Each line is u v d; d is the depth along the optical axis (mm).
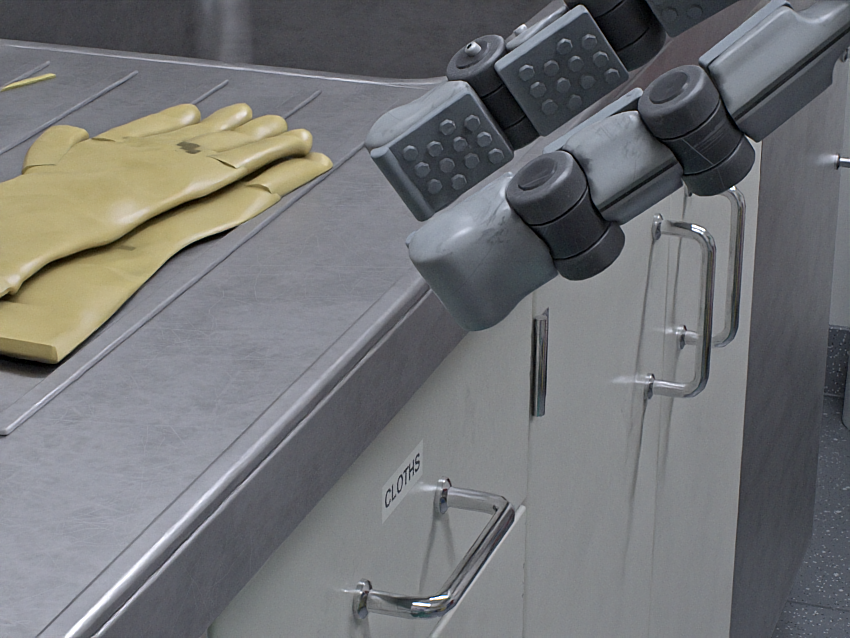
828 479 2922
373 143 435
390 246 1034
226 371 901
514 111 438
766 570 2244
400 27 1807
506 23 1778
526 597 1313
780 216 2052
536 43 430
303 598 957
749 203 1822
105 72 1291
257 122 1148
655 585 1661
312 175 1110
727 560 1941
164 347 923
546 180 388
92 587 721
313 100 1243
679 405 1658
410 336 966
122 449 834
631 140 390
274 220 1064
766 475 2166
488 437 1192
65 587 738
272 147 1103
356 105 1235
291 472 852
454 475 1143
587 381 1382
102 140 1119
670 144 388
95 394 879
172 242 1022
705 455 1781
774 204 2013
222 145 1112
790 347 2204
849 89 3018
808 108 2125
